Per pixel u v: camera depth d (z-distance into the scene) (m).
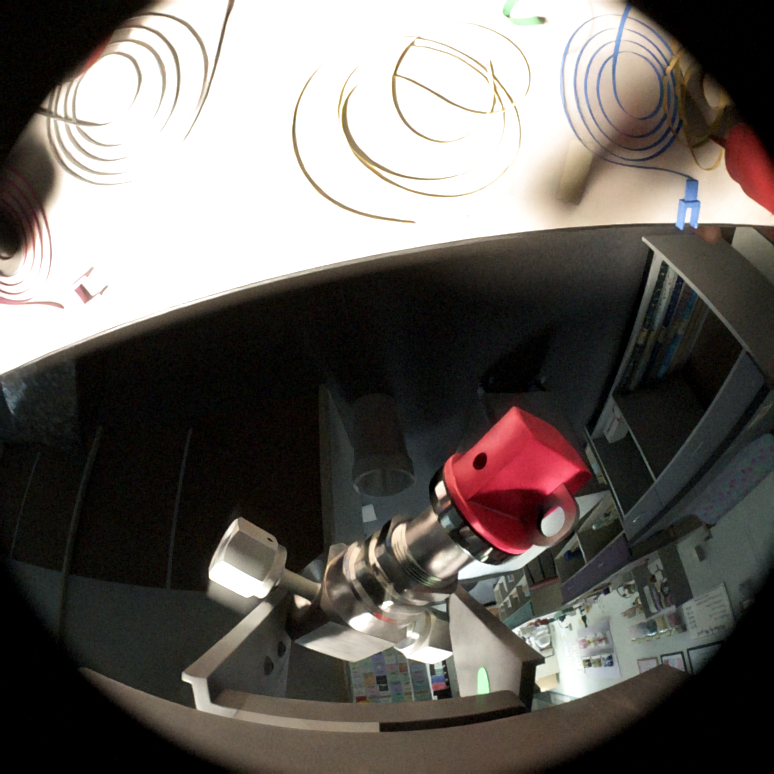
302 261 0.220
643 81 0.145
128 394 1.489
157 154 0.156
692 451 1.103
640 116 0.163
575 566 2.835
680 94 0.146
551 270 1.326
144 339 1.298
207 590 1.047
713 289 0.972
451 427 1.935
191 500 1.307
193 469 1.409
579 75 0.148
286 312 1.323
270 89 0.146
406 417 1.826
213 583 1.066
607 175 0.195
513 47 0.138
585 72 0.146
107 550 1.153
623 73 0.143
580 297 1.432
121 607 0.977
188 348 1.366
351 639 0.091
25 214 0.148
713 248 1.146
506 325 1.495
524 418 0.076
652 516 1.395
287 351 1.449
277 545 0.101
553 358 1.671
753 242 1.006
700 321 1.427
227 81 0.138
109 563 1.111
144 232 0.186
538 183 0.199
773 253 0.900
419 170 0.189
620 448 1.987
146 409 1.572
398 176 0.190
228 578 0.089
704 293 0.964
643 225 0.222
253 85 0.143
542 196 0.205
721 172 0.185
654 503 1.381
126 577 1.072
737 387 0.835
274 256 0.215
